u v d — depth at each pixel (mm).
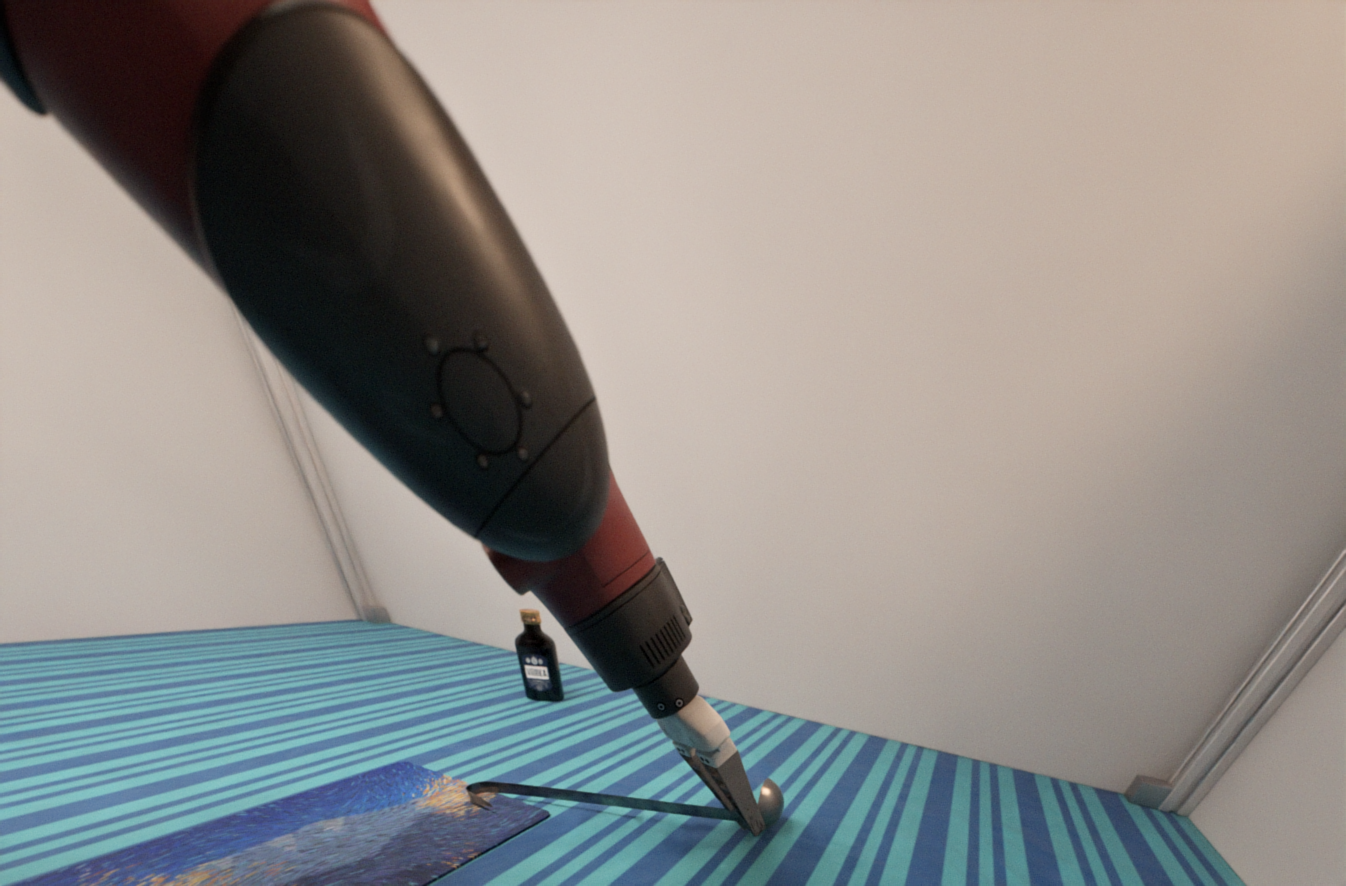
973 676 702
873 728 808
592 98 538
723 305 589
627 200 573
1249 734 581
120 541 802
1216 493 510
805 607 745
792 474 656
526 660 733
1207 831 606
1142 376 487
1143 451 515
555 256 631
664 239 578
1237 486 502
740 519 714
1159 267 448
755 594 766
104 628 815
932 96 448
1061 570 596
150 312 758
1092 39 401
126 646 787
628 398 687
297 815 427
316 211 110
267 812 426
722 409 648
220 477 880
